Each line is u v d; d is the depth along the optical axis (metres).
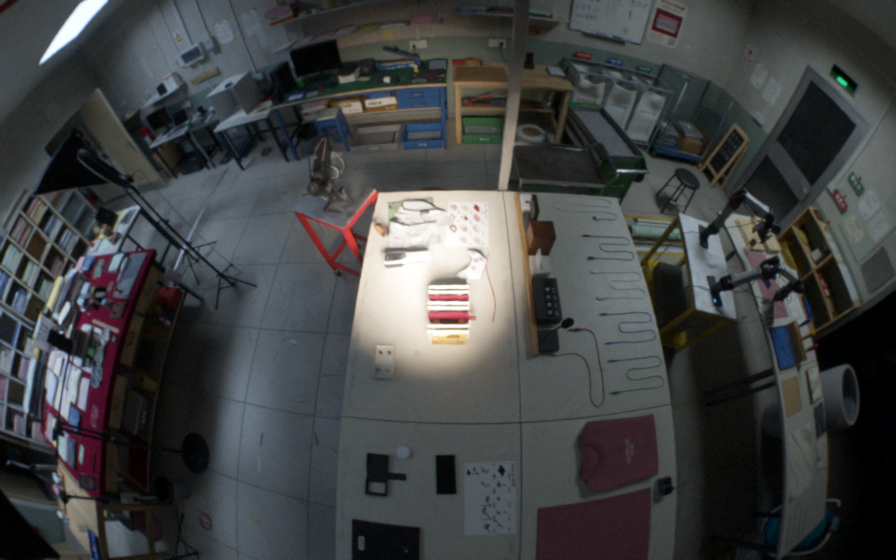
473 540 0.842
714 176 2.866
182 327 2.096
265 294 2.237
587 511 0.860
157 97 2.220
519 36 0.880
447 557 0.808
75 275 1.349
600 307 1.279
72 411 0.881
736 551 0.933
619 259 1.397
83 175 0.917
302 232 2.535
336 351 1.999
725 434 1.499
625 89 2.564
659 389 1.074
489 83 2.379
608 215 1.542
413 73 2.395
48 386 0.891
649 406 1.044
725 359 1.790
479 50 2.545
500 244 1.461
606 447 0.954
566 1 1.940
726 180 2.596
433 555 0.814
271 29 2.103
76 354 1.003
